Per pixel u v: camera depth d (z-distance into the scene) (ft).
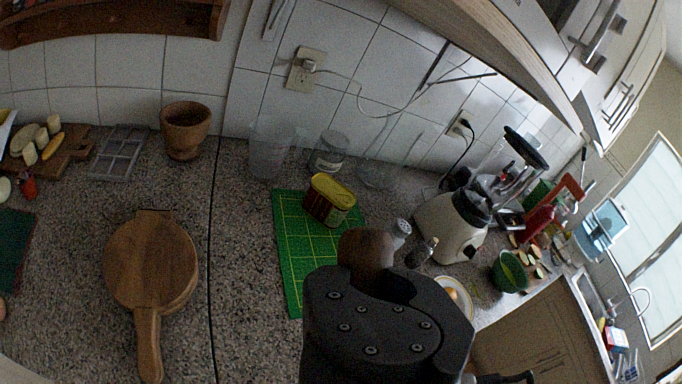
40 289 0.503
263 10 1.326
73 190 0.961
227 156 1.860
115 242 0.893
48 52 0.629
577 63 0.823
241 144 2.028
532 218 2.934
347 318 0.303
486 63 1.555
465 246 1.909
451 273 2.044
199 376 0.816
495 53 0.849
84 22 0.698
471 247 1.892
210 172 1.675
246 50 1.511
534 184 4.773
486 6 0.482
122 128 1.473
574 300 2.888
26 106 0.716
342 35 1.643
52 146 0.898
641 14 0.671
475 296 1.964
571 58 0.793
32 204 0.672
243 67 1.602
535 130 3.240
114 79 1.201
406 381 0.223
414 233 2.204
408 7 1.101
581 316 2.694
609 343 2.350
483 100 2.516
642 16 0.685
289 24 1.466
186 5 1.061
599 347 2.235
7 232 0.417
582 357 2.497
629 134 3.139
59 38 0.638
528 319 3.682
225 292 1.179
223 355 0.948
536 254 2.710
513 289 1.969
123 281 0.809
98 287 0.784
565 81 0.908
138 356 0.642
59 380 0.312
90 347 0.568
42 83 0.746
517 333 3.829
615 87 1.328
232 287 1.218
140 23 0.986
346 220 1.943
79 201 0.959
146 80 1.355
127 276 0.836
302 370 0.248
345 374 0.239
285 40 1.551
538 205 3.335
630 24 0.785
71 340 0.509
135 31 1.007
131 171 1.324
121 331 0.735
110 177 1.165
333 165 2.057
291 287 1.372
